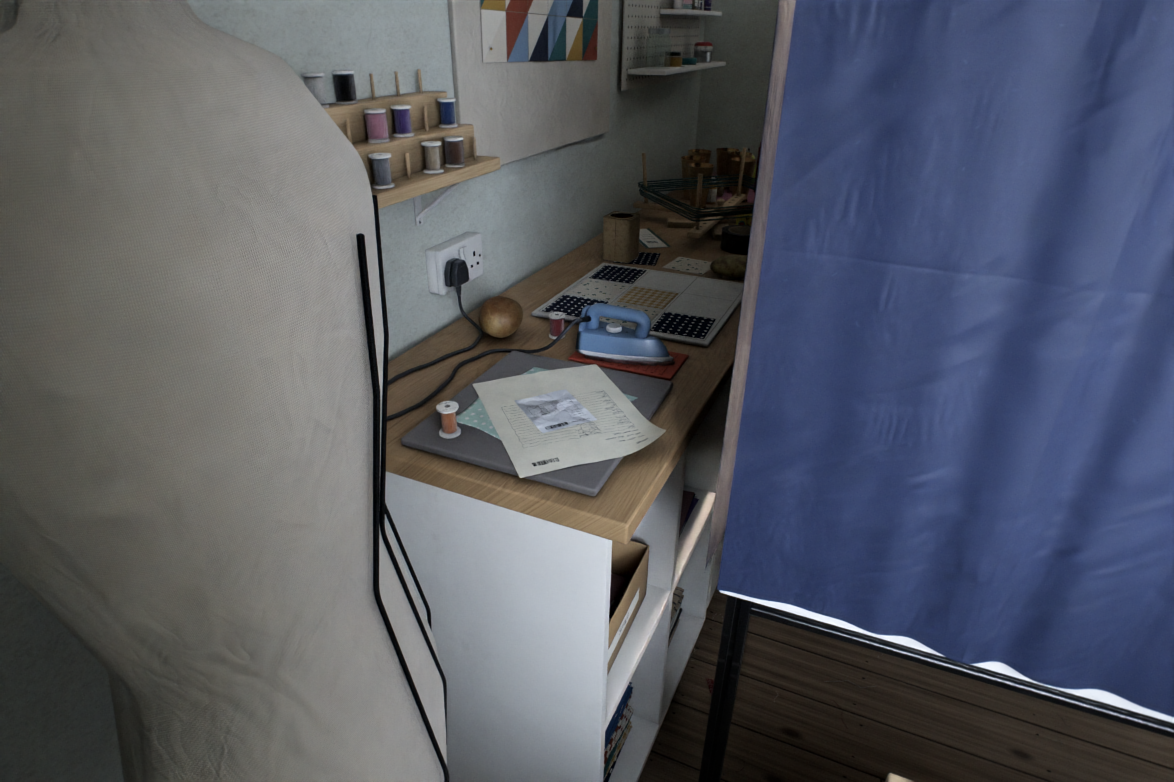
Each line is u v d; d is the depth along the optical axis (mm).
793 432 741
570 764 1120
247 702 402
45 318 239
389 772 478
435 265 1284
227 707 398
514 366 1170
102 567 306
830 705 1652
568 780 1144
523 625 1008
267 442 308
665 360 1188
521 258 1625
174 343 262
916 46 543
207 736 402
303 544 361
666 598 1315
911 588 770
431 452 955
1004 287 599
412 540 1032
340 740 441
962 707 1642
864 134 589
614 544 1295
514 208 1546
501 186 1477
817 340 687
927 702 1655
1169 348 563
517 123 1453
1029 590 719
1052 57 514
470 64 1261
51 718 809
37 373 247
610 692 1128
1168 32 476
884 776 1490
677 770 1506
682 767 1512
